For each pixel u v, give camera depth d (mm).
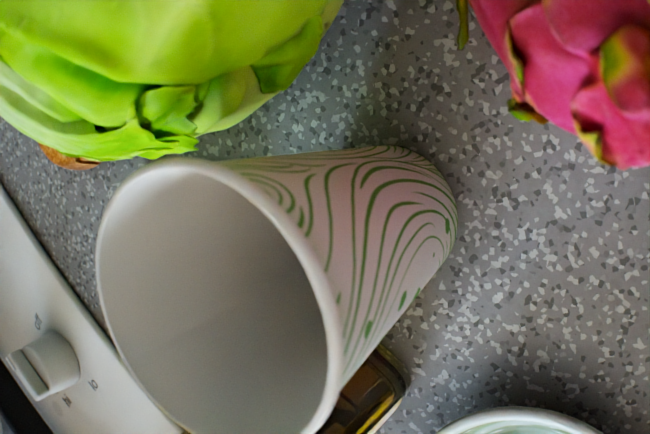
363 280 161
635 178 212
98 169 326
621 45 117
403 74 241
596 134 133
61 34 144
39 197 358
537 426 233
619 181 214
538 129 223
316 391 184
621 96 120
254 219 227
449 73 233
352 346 155
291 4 166
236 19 160
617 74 119
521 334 241
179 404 177
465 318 250
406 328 263
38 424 395
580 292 228
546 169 225
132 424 354
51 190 350
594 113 132
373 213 180
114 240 175
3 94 163
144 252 187
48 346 353
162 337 189
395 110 245
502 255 238
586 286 227
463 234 244
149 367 181
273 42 174
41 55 151
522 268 236
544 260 232
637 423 227
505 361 246
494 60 225
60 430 401
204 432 170
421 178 224
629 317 221
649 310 218
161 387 179
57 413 397
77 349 363
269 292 228
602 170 216
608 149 137
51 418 403
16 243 372
